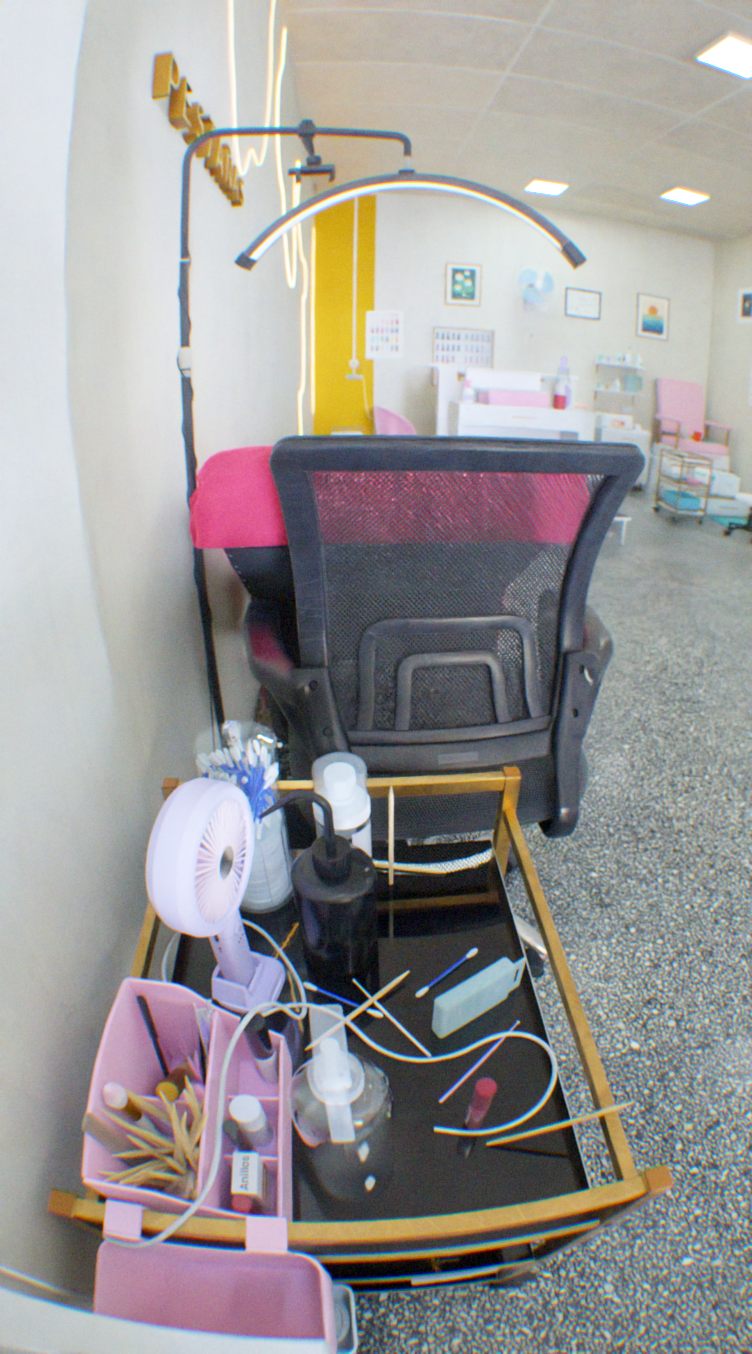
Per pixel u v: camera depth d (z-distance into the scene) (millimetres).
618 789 1698
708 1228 591
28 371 322
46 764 368
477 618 813
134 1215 204
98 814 451
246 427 1904
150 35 553
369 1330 488
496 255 5116
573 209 4847
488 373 3565
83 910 395
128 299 748
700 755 1839
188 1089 276
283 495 663
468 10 1626
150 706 946
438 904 554
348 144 3424
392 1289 492
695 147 2799
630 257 5167
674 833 1515
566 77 2199
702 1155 722
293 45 1931
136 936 496
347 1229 217
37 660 363
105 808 467
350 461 614
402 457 610
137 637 893
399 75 2327
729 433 5434
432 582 787
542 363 5675
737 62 1589
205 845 383
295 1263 247
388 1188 303
